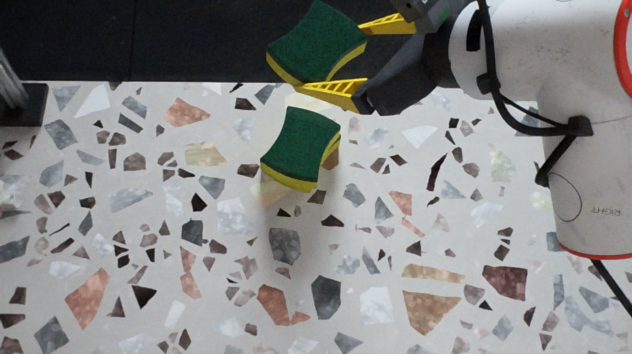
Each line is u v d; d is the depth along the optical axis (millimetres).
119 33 2009
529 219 843
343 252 813
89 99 897
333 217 834
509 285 803
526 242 829
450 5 615
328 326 772
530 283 805
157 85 911
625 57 432
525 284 804
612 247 489
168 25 2030
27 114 869
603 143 466
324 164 867
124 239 810
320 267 804
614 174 472
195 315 772
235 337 762
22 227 812
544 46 468
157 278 790
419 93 579
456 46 529
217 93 909
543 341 774
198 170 856
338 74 1973
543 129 477
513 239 830
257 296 785
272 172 817
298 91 697
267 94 912
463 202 850
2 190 831
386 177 862
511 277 807
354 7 2090
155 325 765
